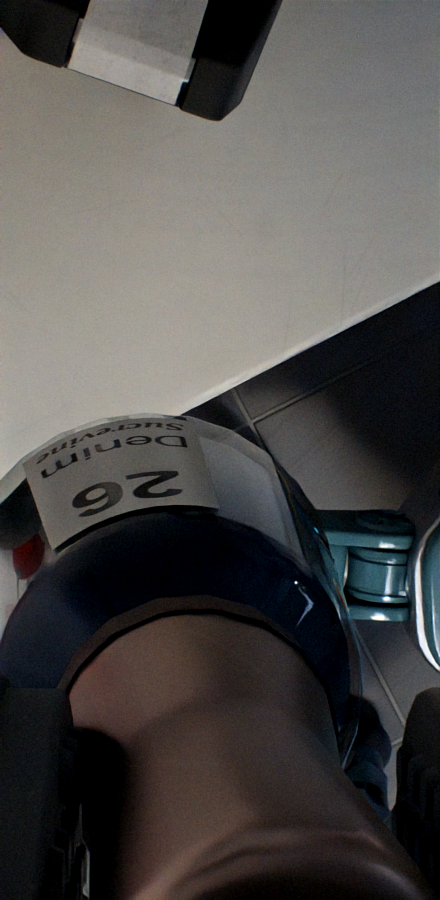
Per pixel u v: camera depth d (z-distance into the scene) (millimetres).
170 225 342
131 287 344
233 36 281
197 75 270
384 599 1031
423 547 1013
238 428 1246
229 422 1243
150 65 269
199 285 346
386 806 1220
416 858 88
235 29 283
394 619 1033
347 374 1247
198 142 338
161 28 269
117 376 348
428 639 1019
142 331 347
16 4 281
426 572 1007
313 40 336
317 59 337
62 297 343
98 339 346
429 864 84
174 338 348
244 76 286
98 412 350
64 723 89
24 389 346
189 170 340
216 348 349
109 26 267
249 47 281
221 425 1242
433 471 1069
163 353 348
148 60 269
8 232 338
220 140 339
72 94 333
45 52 266
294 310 350
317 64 338
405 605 1040
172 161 339
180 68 270
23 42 267
